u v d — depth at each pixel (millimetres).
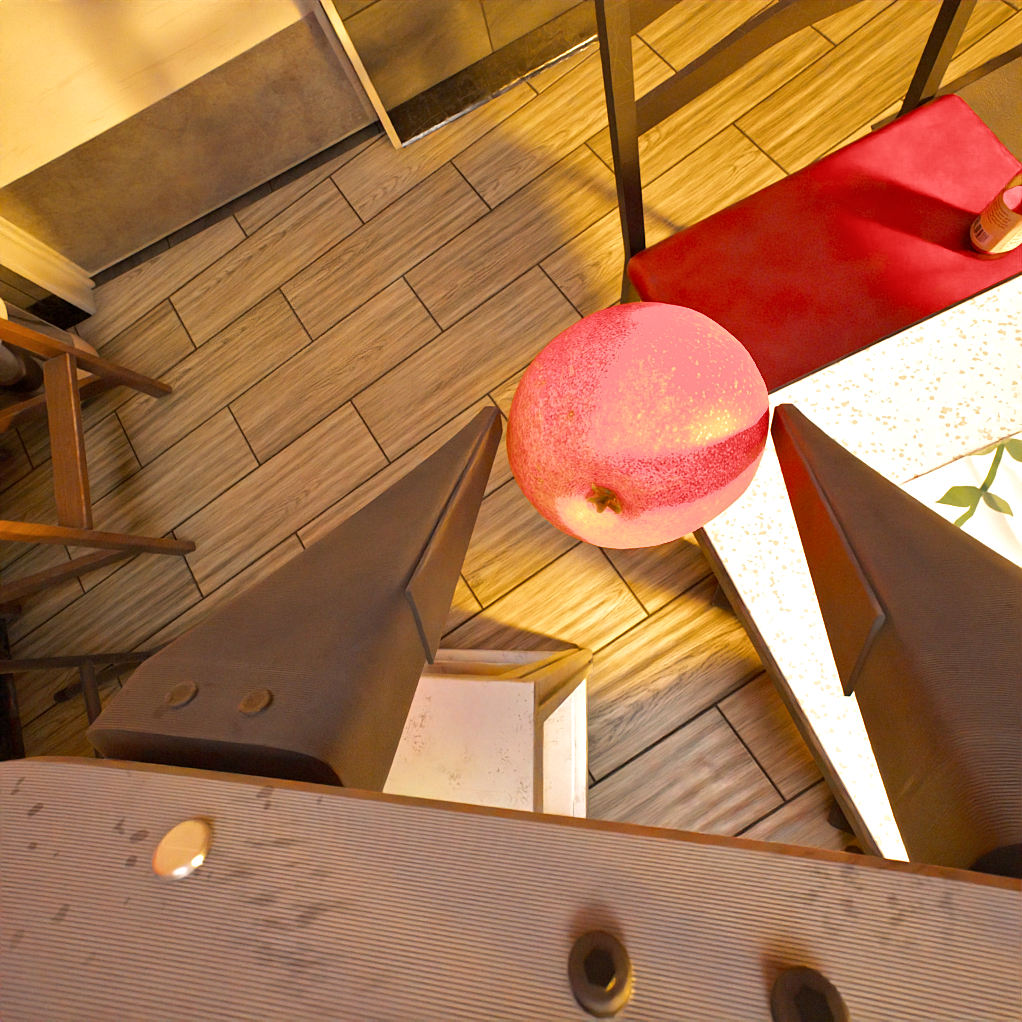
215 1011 50
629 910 53
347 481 1215
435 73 1251
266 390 1305
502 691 457
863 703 94
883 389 318
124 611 1263
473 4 1158
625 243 680
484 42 1232
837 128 1153
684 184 1197
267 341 1332
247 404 1308
